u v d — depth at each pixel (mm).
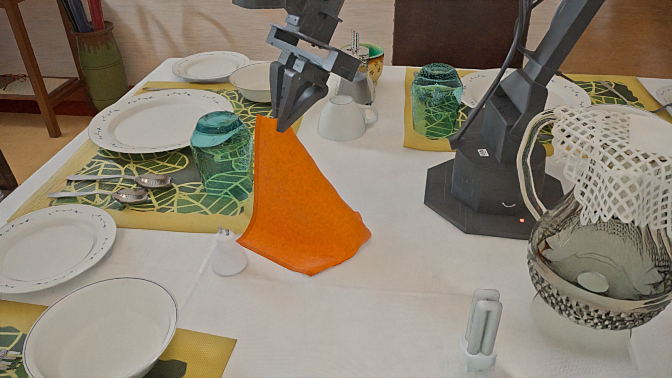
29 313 598
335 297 618
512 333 569
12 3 2208
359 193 797
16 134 2613
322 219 660
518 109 706
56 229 724
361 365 538
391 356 547
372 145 920
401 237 709
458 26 1535
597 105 944
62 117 2766
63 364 531
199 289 632
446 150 897
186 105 1050
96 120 969
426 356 546
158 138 937
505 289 625
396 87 1129
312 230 676
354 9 2446
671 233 455
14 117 2778
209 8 2542
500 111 702
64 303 558
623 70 3217
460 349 517
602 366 531
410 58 1612
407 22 1563
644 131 452
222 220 742
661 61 3345
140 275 653
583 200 468
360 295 621
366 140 935
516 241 698
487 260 668
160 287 574
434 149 900
